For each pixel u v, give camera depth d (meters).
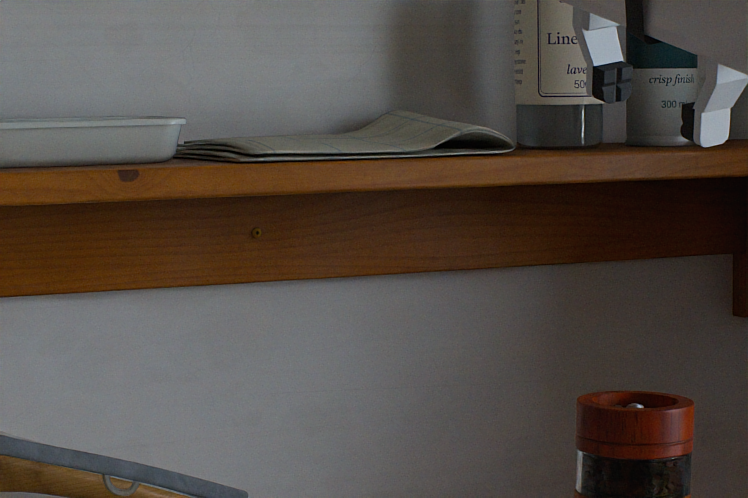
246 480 1.459
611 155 1.377
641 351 1.602
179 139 1.417
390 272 1.477
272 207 1.432
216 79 1.426
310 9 1.454
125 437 1.416
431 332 1.517
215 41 1.424
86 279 1.375
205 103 1.424
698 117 0.888
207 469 1.445
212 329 1.439
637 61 1.478
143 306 1.415
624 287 1.591
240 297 1.447
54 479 1.327
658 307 1.607
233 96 1.433
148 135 1.279
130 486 1.354
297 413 1.473
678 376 1.620
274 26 1.443
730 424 1.647
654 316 1.605
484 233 1.510
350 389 1.491
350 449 1.495
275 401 1.465
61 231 1.364
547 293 1.560
